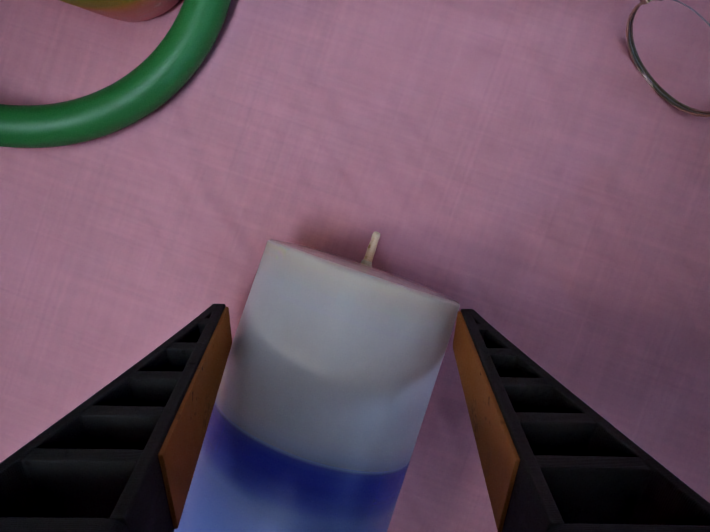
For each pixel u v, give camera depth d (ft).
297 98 0.742
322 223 0.744
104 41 0.757
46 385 0.773
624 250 0.720
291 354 0.511
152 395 0.449
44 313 0.771
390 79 0.734
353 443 0.511
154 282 0.760
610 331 0.724
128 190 0.760
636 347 0.722
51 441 0.376
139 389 0.445
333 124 0.740
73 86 0.761
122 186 0.760
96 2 0.638
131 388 0.445
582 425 0.406
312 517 0.507
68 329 0.770
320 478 0.506
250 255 0.751
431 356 0.549
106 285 0.765
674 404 0.721
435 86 0.730
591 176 0.720
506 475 0.391
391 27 0.732
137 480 0.340
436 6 0.728
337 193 0.742
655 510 0.367
